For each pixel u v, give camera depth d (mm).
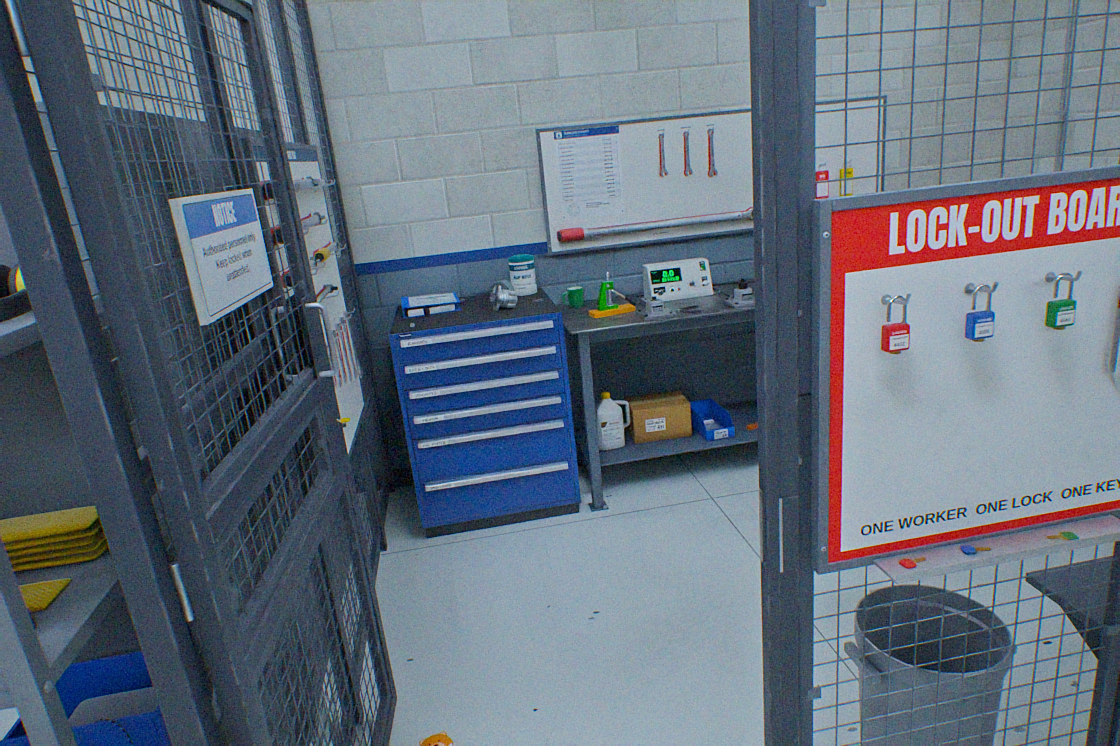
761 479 1219
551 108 3536
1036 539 1237
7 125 866
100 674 1536
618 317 3373
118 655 1536
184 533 1092
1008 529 1260
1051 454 1232
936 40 3761
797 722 1333
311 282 1900
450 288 3694
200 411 1347
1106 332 1182
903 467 1189
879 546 1225
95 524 1331
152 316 1055
